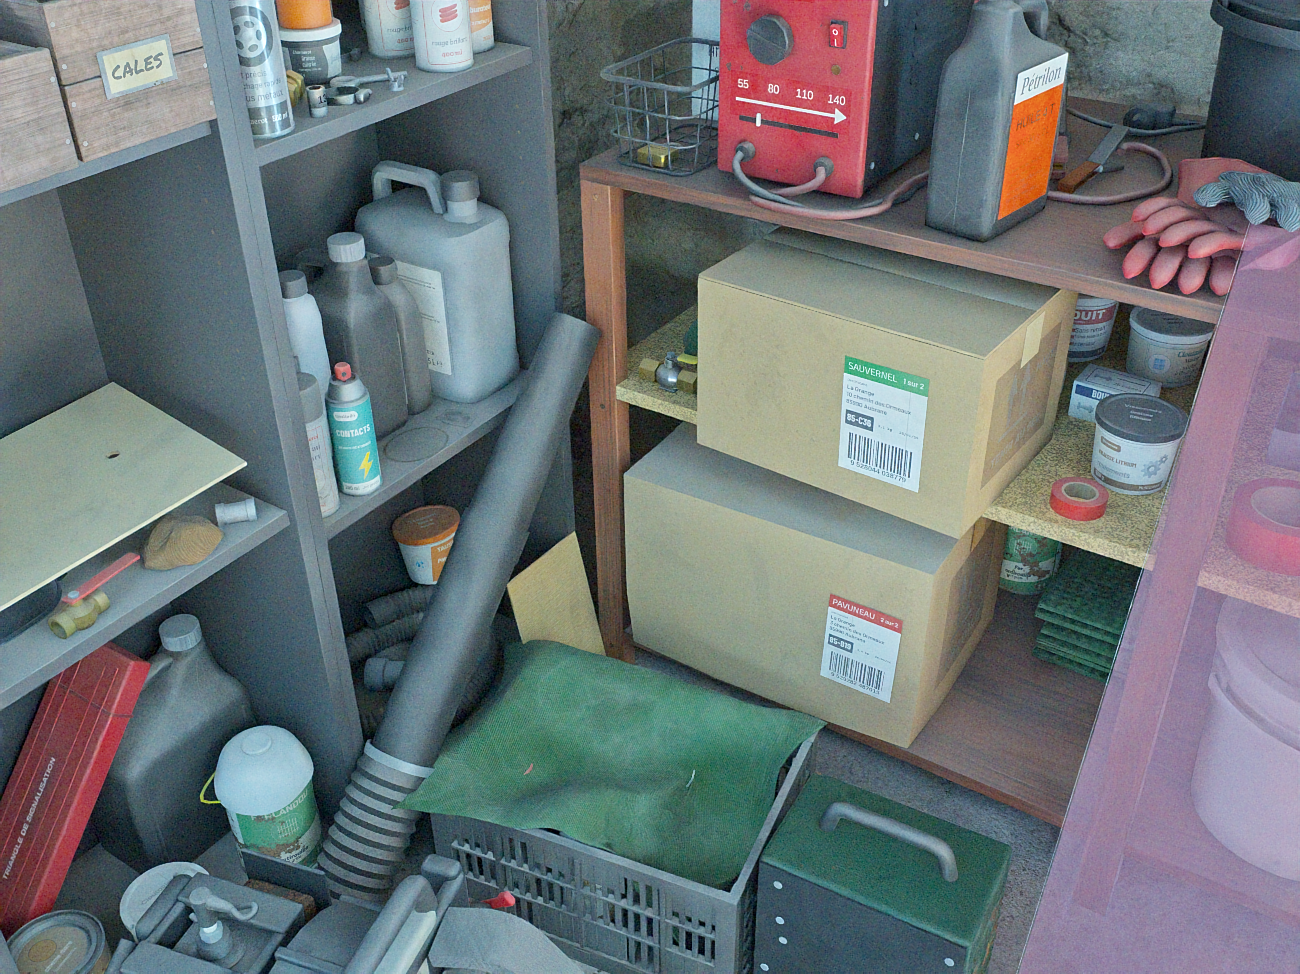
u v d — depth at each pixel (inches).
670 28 84.56
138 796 60.98
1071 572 74.30
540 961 48.36
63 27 40.05
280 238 64.98
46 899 58.15
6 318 53.88
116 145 42.80
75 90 41.01
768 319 56.81
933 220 54.33
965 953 50.81
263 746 61.86
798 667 69.26
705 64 66.19
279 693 63.89
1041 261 51.88
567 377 64.48
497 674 77.33
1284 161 56.59
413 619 79.13
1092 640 71.57
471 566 63.31
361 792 62.58
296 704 63.42
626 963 62.64
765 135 57.76
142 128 43.42
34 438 54.12
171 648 62.76
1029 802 65.19
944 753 68.12
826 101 55.30
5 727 59.90
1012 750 68.23
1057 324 57.44
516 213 65.37
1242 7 55.35
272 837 62.93
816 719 66.58
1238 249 48.98
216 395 54.51
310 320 58.86
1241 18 54.93
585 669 69.61
